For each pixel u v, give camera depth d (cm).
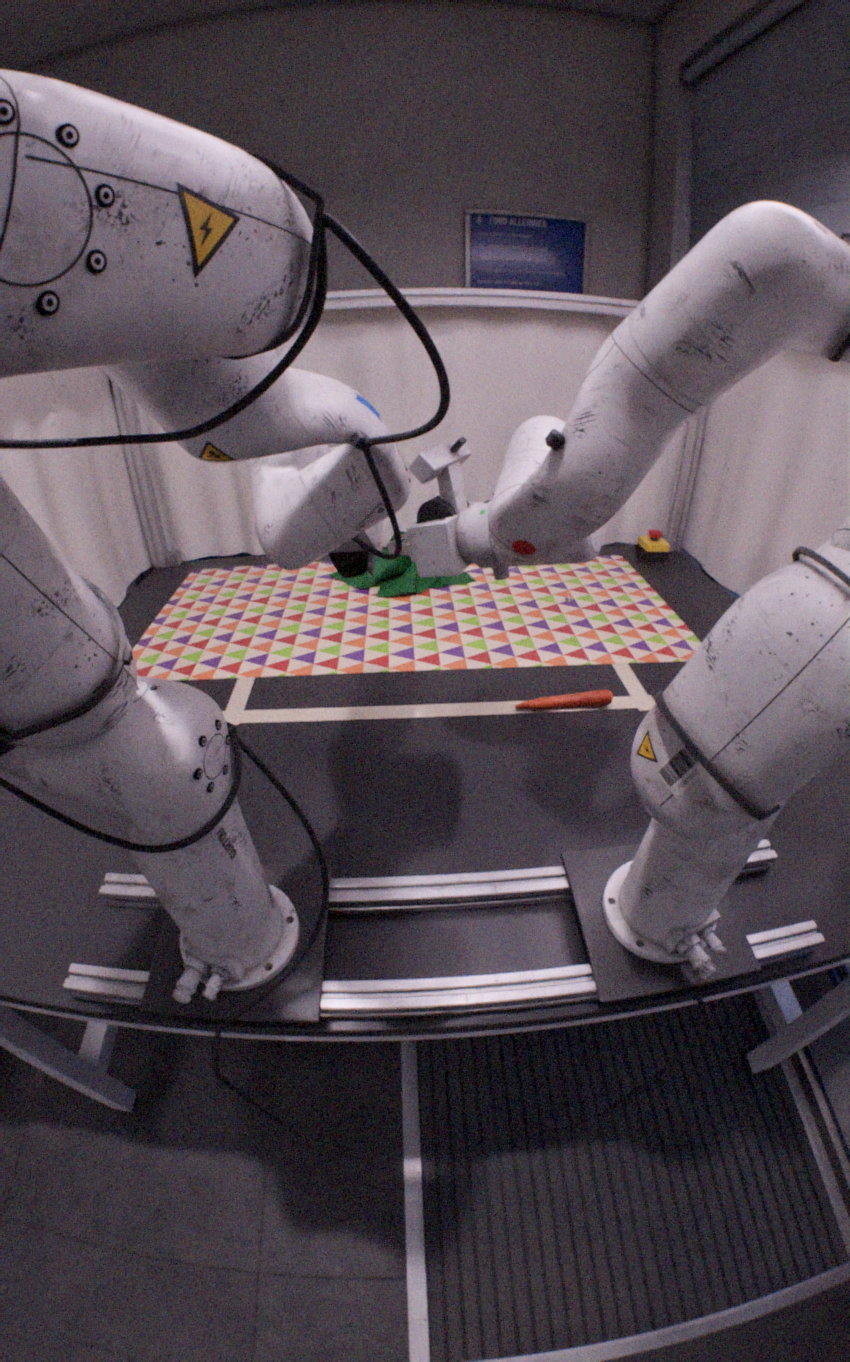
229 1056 103.0
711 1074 93.9
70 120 7.7
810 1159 73.2
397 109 120.2
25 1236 62.4
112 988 43.8
